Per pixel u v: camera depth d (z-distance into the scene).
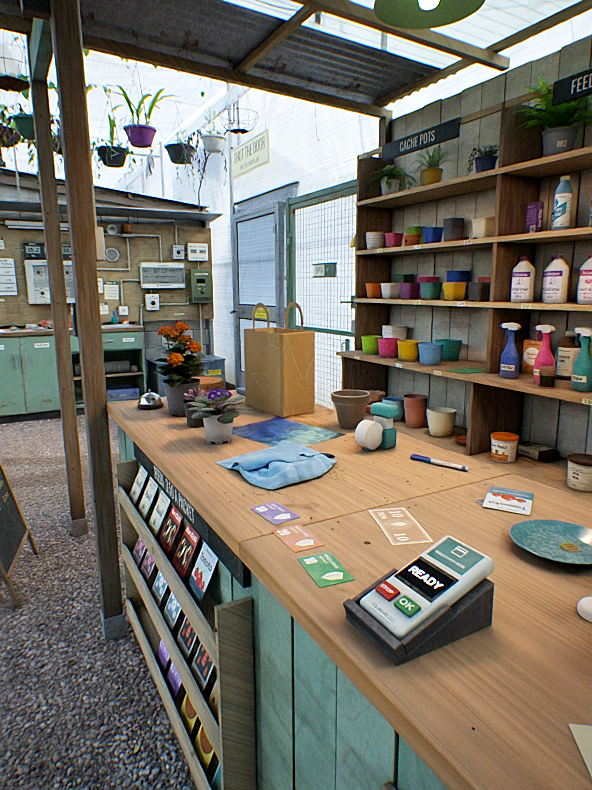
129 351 6.225
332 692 0.699
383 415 1.328
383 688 0.542
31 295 5.519
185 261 6.390
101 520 1.952
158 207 6.186
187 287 6.453
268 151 4.951
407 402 3.110
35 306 5.692
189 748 1.145
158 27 2.550
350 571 0.764
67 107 1.685
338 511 0.968
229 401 1.422
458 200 3.009
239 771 0.956
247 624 0.912
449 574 0.637
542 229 2.570
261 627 0.889
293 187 4.826
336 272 4.262
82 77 1.716
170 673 1.373
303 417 1.663
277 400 1.670
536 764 0.455
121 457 1.895
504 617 0.656
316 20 4.008
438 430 2.937
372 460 1.249
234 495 1.045
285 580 0.742
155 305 6.224
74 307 1.855
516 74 2.613
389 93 3.303
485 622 0.634
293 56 2.818
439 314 3.229
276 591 0.747
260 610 0.886
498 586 0.724
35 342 5.290
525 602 0.687
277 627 0.831
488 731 0.489
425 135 2.788
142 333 5.801
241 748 0.949
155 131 4.316
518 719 0.502
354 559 0.798
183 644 1.206
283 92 3.067
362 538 0.864
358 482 1.110
